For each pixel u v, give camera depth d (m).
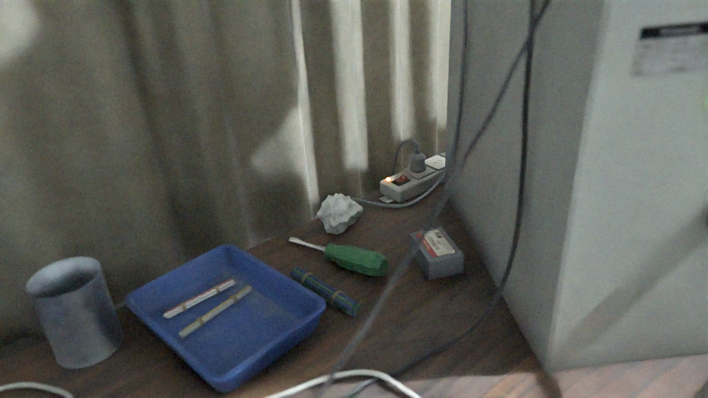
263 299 0.685
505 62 0.580
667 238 0.493
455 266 0.704
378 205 0.869
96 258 0.860
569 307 0.522
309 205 1.071
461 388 0.549
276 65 0.914
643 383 0.543
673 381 0.544
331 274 0.728
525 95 0.506
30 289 0.583
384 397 0.544
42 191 0.753
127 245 0.875
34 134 0.736
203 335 0.633
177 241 0.928
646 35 0.399
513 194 0.595
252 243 1.034
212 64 0.839
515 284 0.618
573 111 0.444
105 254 0.871
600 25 0.394
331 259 0.743
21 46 0.704
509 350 0.590
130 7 0.783
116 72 0.749
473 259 0.740
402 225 0.827
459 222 0.825
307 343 0.616
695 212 0.483
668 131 0.440
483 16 0.634
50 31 0.715
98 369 0.601
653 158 0.451
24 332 0.846
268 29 0.884
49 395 0.573
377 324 0.637
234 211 0.948
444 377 0.562
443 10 1.204
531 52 0.488
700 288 0.527
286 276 0.672
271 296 0.688
